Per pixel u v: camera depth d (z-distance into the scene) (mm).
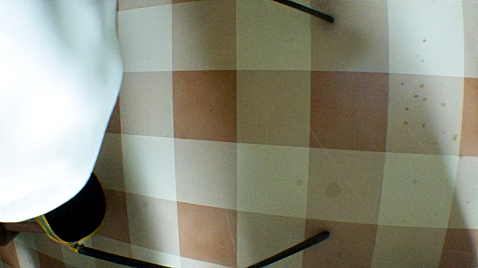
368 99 156
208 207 194
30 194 59
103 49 61
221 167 188
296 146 172
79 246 188
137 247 218
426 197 151
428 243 153
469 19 132
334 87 161
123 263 179
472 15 131
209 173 191
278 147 175
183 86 189
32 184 54
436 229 150
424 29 141
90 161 69
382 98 153
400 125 152
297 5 148
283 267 183
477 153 139
